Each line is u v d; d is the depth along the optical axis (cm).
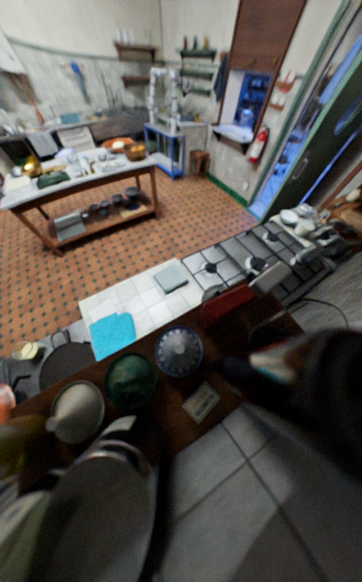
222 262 89.1
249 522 7.9
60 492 9.0
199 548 8.0
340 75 371.0
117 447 11.6
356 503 6.4
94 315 67.4
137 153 139.8
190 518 9.9
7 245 195.8
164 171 309.1
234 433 17.1
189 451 18.5
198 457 16.4
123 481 9.7
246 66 143.9
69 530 8.3
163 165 288.9
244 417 19.0
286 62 120.9
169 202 254.2
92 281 175.0
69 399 18.7
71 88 208.4
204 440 19.1
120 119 244.4
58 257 189.0
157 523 10.7
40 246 196.8
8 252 189.9
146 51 214.5
